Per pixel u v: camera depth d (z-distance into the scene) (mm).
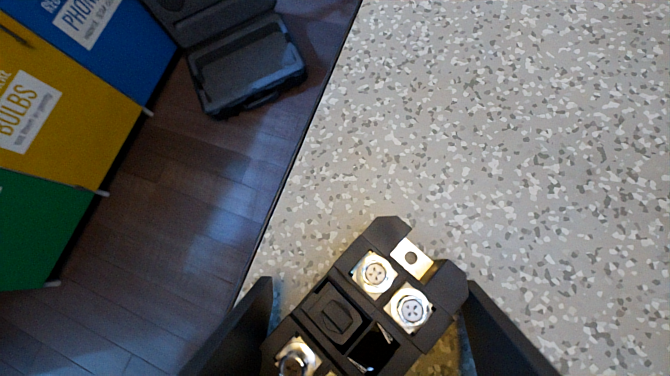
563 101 123
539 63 129
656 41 124
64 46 908
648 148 113
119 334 1062
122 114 1153
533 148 119
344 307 91
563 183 114
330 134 135
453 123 127
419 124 129
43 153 945
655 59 122
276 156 1162
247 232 1095
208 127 1248
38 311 1134
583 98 122
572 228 109
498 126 124
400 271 91
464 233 114
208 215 1137
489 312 77
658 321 98
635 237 105
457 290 90
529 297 105
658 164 111
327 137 134
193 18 1156
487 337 78
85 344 1071
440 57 137
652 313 99
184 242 1122
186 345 1017
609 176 112
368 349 91
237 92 1163
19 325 1130
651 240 104
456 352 104
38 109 896
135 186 1222
